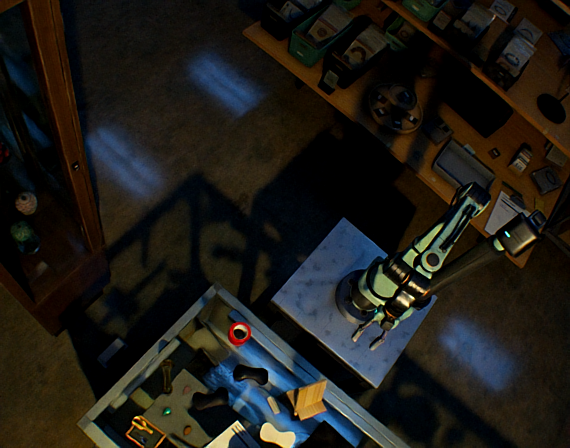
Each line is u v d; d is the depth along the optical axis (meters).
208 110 2.785
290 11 2.484
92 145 2.507
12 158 1.826
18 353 1.998
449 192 2.349
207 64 2.924
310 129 2.914
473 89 2.598
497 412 2.472
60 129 1.055
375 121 2.410
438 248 1.022
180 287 2.328
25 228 1.580
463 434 2.374
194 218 2.493
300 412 1.273
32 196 1.428
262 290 2.430
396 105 2.327
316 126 2.935
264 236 2.553
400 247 2.738
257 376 1.318
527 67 2.368
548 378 2.639
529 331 2.736
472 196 1.097
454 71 2.742
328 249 1.608
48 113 1.023
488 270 2.835
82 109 2.579
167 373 1.230
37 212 1.769
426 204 2.910
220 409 1.463
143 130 2.624
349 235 1.650
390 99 2.337
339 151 2.901
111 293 2.226
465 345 2.590
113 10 2.924
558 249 3.060
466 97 2.631
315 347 2.047
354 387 1.577
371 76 2.536
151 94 2.733
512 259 2.303
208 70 2.907
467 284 2.755
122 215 2.397
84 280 1.873
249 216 2.578
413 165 2.357
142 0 3.018
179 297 2.307
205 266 2.404
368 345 1.506
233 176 2.650
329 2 2.658
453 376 2.496
